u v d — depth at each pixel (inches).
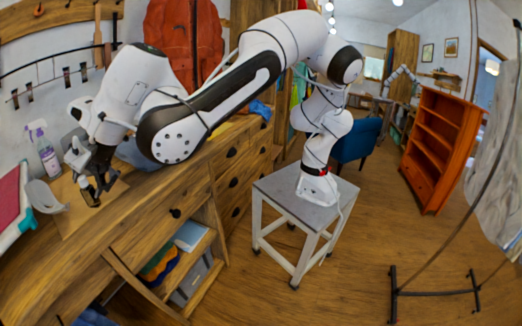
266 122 56.80
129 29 24.38
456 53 51.60
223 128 39.57
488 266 23.55
